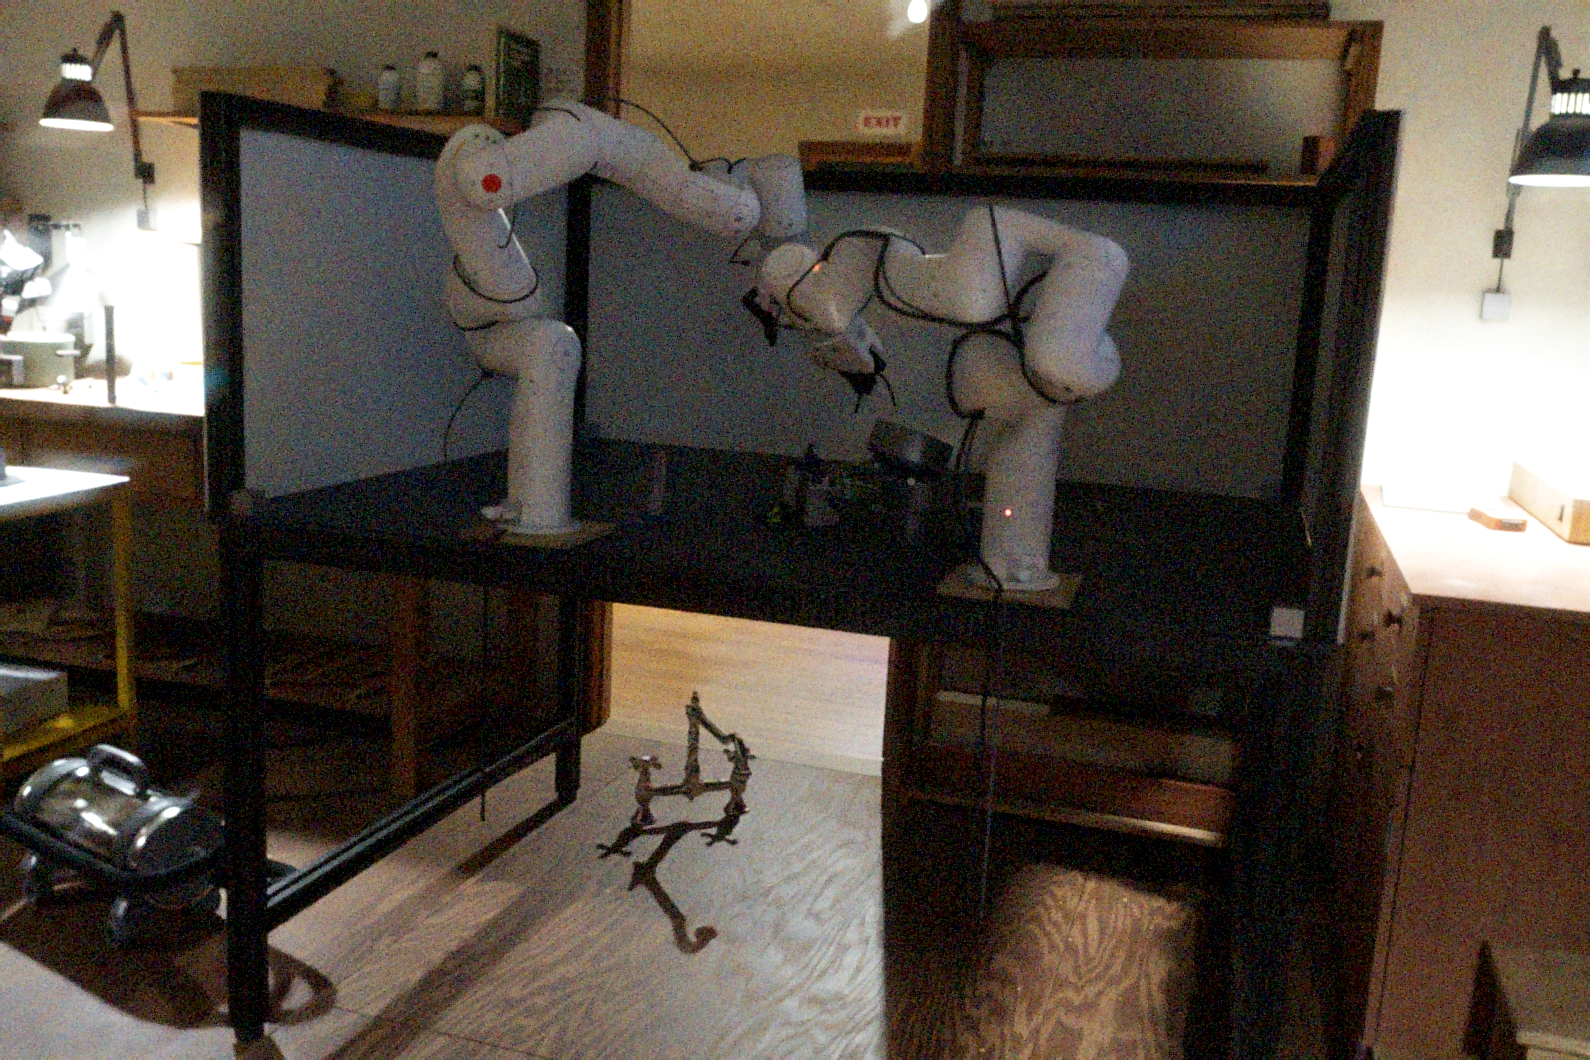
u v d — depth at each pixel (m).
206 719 3.988
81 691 4.175
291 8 4.017
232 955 2.365
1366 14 3.173
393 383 2.688
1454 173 3.166
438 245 2.789
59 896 2.876
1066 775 3.280
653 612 5.481
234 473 2.222
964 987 2.699
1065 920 3.006
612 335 3.355
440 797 2.910
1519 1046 2.069
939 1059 2.445
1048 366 1.587
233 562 2.257
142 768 2.743
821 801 3.612
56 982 2.544
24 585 4.513
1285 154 3.268
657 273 3.297
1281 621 1.771
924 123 3.640
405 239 2.678
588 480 2.743
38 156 4.368
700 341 3.291
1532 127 3.104
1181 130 3.330
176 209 4.239
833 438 3.230
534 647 4.016
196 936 2.741
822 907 3.009
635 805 3.521
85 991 2.519
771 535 2.273
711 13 6.777
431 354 2.805
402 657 3.440
